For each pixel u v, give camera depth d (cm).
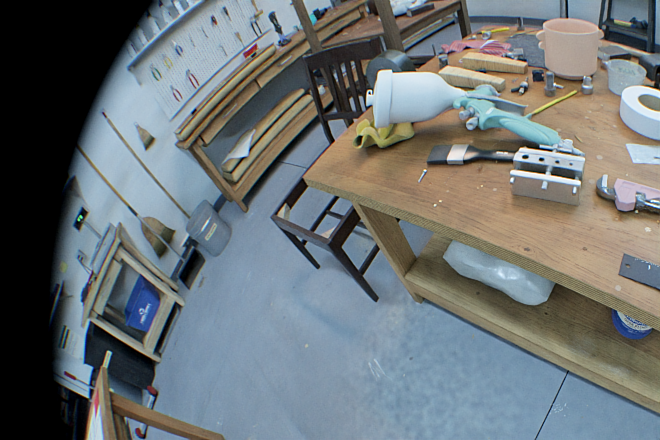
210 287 166.5
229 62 141.2
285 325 143.3
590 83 68.8
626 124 64.8
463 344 129.7
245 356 138.9
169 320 162.9
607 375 97.8
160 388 137.6
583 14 233.2
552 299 109.9
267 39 161.4
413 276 119.4
